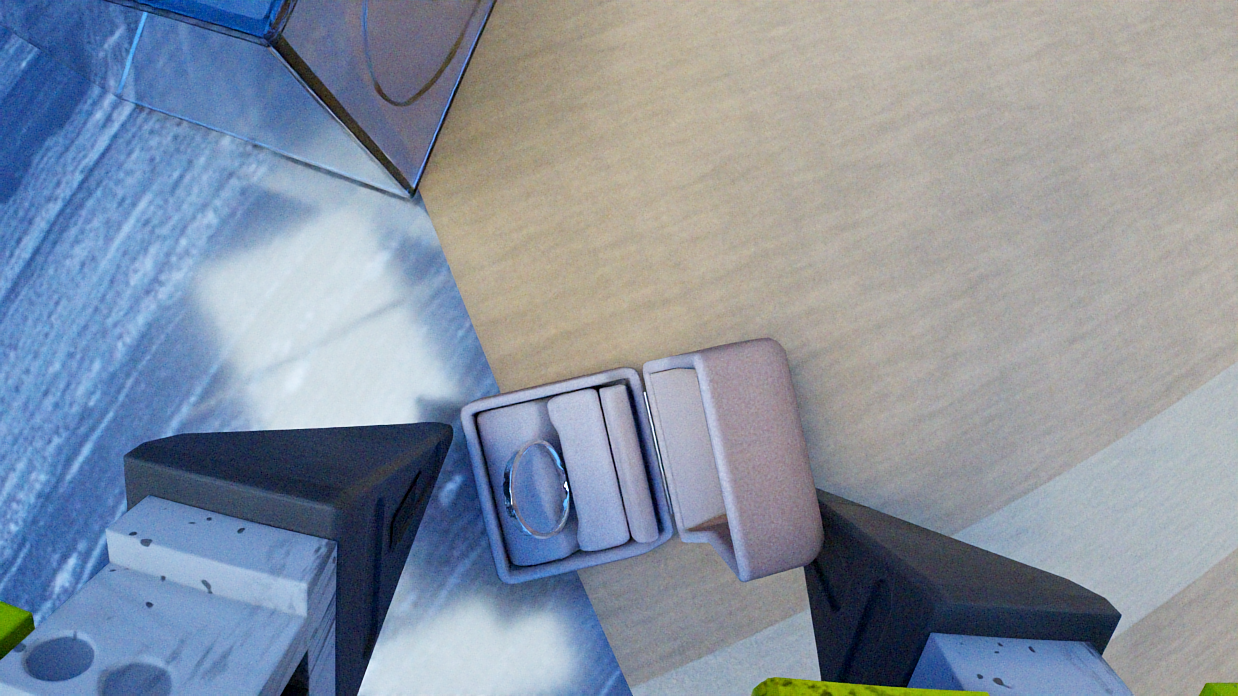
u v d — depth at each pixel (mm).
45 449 142
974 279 153
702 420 134
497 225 147
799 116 152
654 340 148
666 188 150
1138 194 158
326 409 147
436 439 118
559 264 148
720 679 146
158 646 55
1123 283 156
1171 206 158
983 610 73
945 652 70
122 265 145
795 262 151
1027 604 74
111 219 145
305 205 148
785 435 104
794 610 148
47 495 141
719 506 134
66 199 144
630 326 148
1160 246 157
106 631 55
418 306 149
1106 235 156
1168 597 154
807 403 150
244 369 146
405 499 99
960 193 154
